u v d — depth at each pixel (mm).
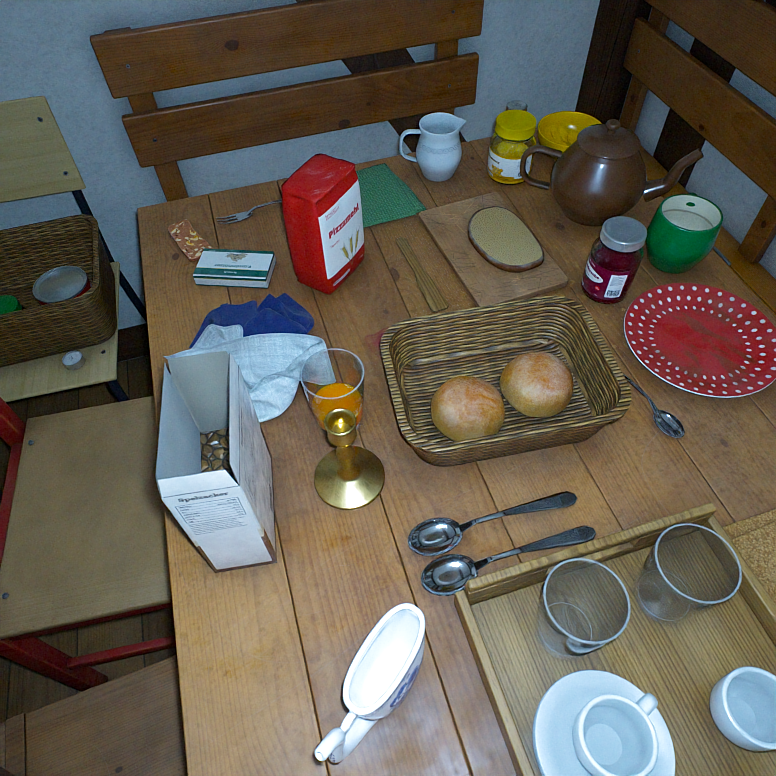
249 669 594
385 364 729
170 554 667
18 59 1151
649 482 703
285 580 646
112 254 1530
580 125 1099
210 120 1300
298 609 628
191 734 562
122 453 1091
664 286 865
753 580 600
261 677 590
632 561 640
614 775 468
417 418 757
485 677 560
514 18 1372
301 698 578
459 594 600
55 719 838
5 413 1079
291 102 1321
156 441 1105
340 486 698
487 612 613
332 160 818
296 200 787
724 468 711
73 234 1306
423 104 1417
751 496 689
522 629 602
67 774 798
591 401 757
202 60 1204
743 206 1343
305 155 1478
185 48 1179
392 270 929
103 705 847
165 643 1143
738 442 731
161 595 936
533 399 723
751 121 1211
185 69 1208
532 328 808
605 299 861
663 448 729
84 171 1350
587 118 1086
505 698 545
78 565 969
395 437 749
